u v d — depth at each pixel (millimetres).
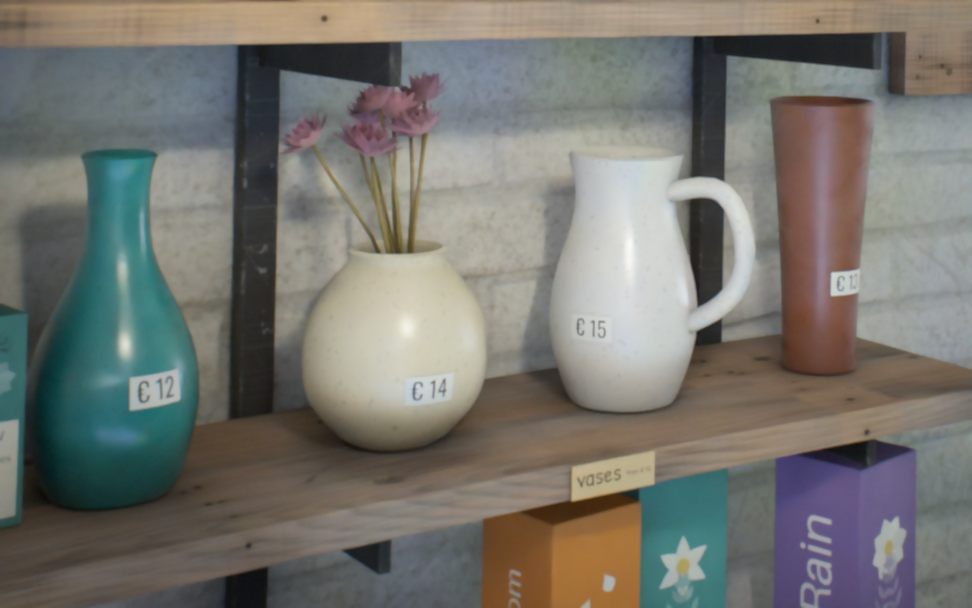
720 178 1386
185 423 987
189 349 995
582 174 1179
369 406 1047
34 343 1100
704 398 1217
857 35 1239
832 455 1278
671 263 1173
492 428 1133
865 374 1295
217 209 1167
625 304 1154
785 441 1156
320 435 1114
